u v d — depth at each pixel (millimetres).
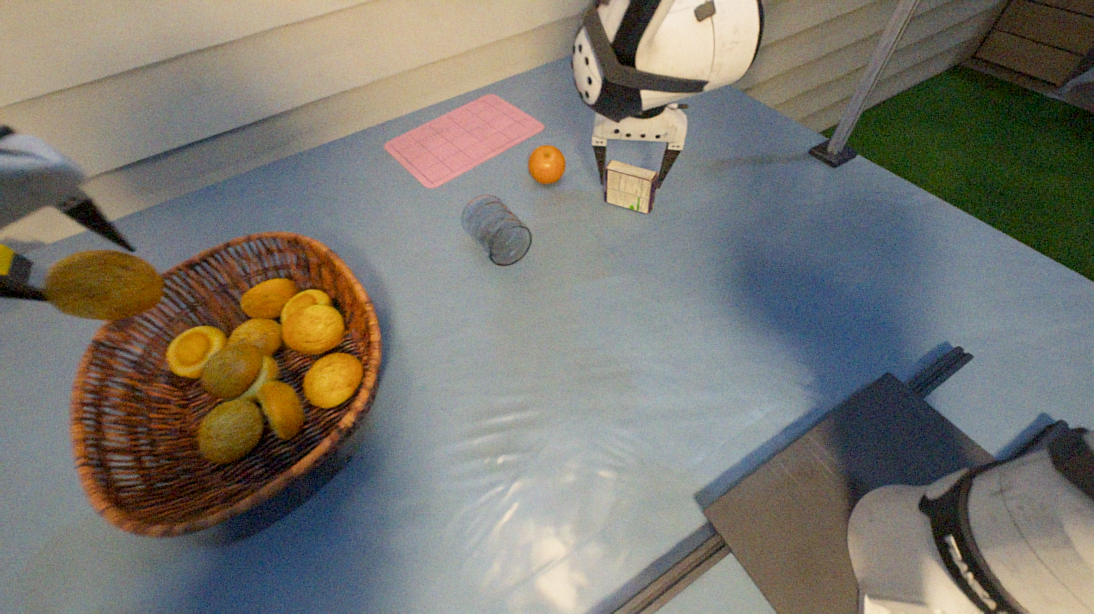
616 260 678
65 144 793
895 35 613
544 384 559
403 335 624
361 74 964
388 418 548
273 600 437
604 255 687
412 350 607
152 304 397
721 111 907
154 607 441
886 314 581
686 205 741
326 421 539
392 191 831
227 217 824
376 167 884
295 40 866
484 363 585
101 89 769
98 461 446
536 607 416
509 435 522
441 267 699
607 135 607
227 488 494
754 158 804
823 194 731
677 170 800
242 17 798
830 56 1829
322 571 450
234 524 485
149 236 809
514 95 1017
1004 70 2450
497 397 553
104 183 863
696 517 452
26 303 727
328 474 511
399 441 528
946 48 2306
